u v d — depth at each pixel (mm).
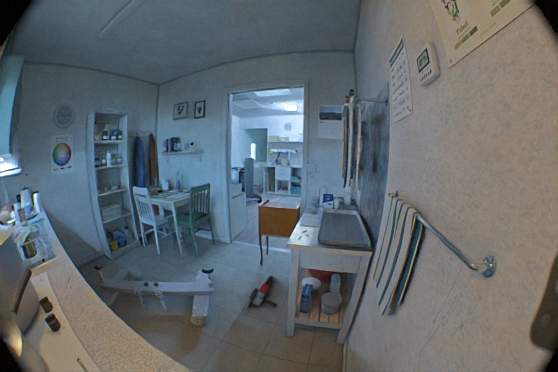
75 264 1244
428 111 356
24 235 215
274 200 5031
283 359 901
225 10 1009
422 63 306
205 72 2141
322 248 892
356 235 1016
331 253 885
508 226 118
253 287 1653
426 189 387
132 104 1999
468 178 220
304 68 1829
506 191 127
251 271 1916
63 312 174
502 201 135
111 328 220
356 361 631
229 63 2032
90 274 1273
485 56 114
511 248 105
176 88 2311
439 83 278
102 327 210
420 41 305
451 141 270
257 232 2957
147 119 2339
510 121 106
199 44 1489
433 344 203
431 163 362
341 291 1283
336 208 1554
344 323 960
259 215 1901
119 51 1129
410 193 490
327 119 1890
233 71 2043
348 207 1596
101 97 1471
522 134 88
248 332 1119
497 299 104
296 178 5427
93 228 1593
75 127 1215
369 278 842
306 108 1912
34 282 168
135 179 2213
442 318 214
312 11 1055
